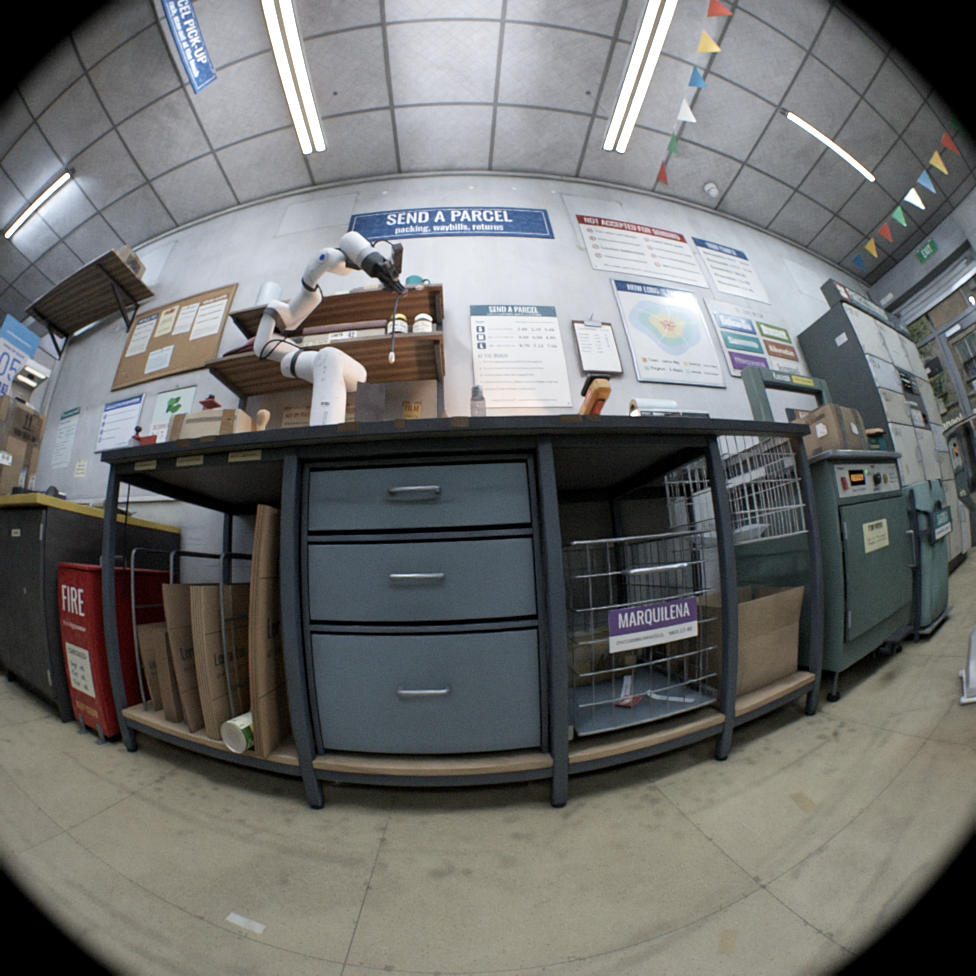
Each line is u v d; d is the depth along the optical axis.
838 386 1.496
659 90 1.147
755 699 0.669
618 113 1.039
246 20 0.491
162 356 1.577
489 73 1.195
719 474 0.770
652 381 1.628
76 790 0.271
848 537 0.714
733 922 0.150
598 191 1.976
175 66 0.564
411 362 1.392
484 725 0.670
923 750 0.204
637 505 1.503
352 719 0.660
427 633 1.199
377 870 0.400
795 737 0.576
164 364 1.566
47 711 0.482
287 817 0.518
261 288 1.413
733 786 0.501
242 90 0.977
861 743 0.392
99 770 0.393
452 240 1.788
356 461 0.780
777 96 0.822
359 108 1.358
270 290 1.415
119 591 0.754
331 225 1.809
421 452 0.770
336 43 0.862
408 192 1.891
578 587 1.295
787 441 0.855
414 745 0.654
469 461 0.798
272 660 0.688
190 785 0.521
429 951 0.214
